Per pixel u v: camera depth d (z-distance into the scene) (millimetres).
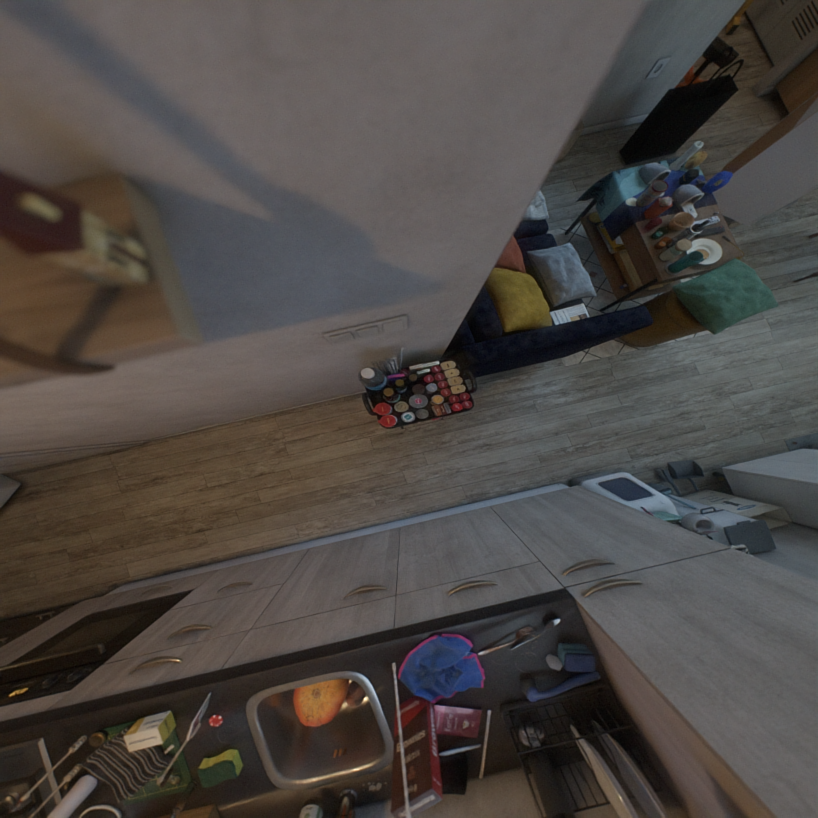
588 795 610
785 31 1680
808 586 593
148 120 162
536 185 286
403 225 300
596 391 1657
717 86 1458
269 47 144
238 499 1623
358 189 242
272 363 689
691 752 445
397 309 528
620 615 626
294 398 1323
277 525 1614
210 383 740
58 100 145
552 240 1262
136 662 842
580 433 1642
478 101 193
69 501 1624
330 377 1023
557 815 580
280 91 163
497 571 885
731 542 1174
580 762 665
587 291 1172
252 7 129
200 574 1398
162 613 1091
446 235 335
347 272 365
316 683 749
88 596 1592
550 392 1656
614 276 1532
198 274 304
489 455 1636
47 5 117
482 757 677
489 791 652
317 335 568
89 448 1358
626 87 1521
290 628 837
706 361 1666
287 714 777
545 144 239
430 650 694
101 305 177
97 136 164
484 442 1640
